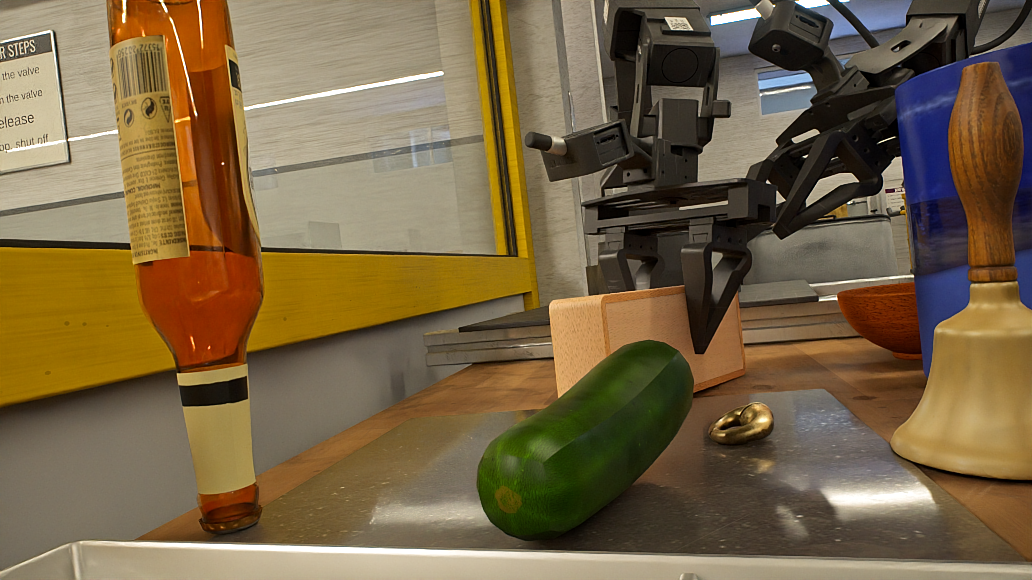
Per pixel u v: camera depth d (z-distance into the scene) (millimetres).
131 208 287
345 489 348
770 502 264
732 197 464
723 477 300
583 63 2996
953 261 396
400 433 469
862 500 256
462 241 1808
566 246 1752
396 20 1823
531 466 227
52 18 2040
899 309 515
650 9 550
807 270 3582
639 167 500
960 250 392
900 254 6911
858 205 7003
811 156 508
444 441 430
